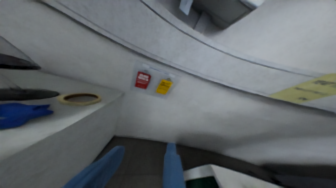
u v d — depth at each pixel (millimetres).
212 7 262
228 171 536
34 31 343
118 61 380
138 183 718
